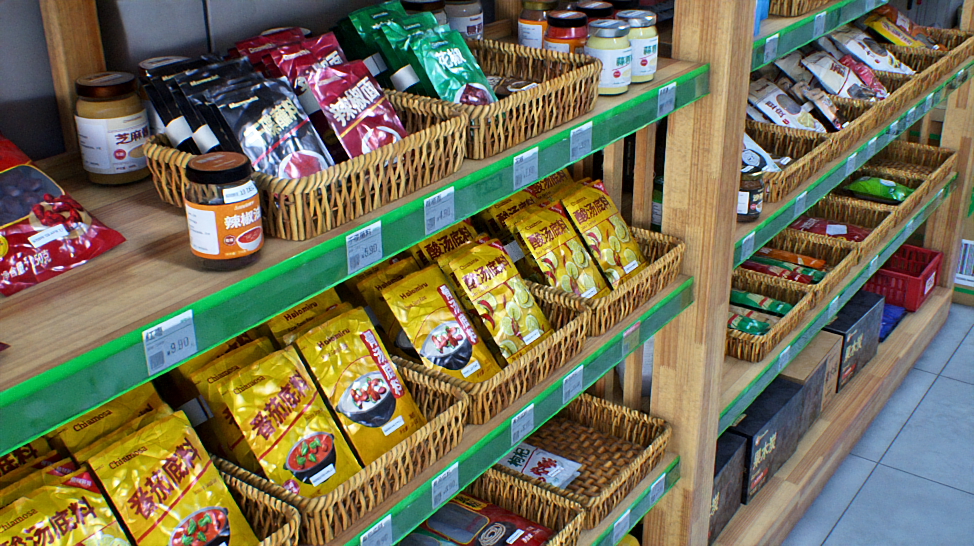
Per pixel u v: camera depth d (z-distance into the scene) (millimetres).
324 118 1326
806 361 2968
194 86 1252
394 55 1477
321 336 1491
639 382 2258
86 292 1067
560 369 1715
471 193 1371
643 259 2019
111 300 1050
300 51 1346
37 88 1361
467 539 1940
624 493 2064
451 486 1495
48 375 925
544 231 1861
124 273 1106
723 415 2337
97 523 1190
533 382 1672
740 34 1857
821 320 2771
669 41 2014
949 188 3629
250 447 1393
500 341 1700
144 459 1255
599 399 2239
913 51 3301
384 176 1250
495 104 1389
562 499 1936
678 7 1856
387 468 1471
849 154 2647
